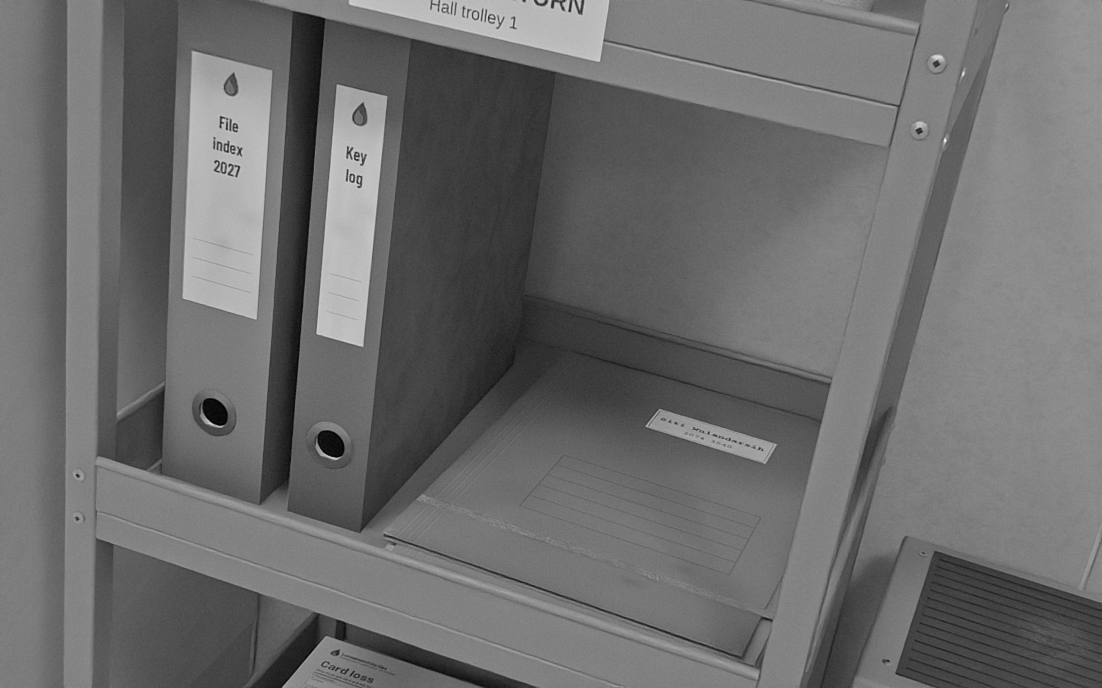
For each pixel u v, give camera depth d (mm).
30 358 1000
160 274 1129
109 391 905
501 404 1129
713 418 1125
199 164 880
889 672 1013
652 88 711
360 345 893
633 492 1009
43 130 948
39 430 1033
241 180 874
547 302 1220
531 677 861
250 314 906
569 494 995
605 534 956
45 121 948
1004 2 970
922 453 1192
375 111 834
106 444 918
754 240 1174
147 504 911
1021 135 1079
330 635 1400
